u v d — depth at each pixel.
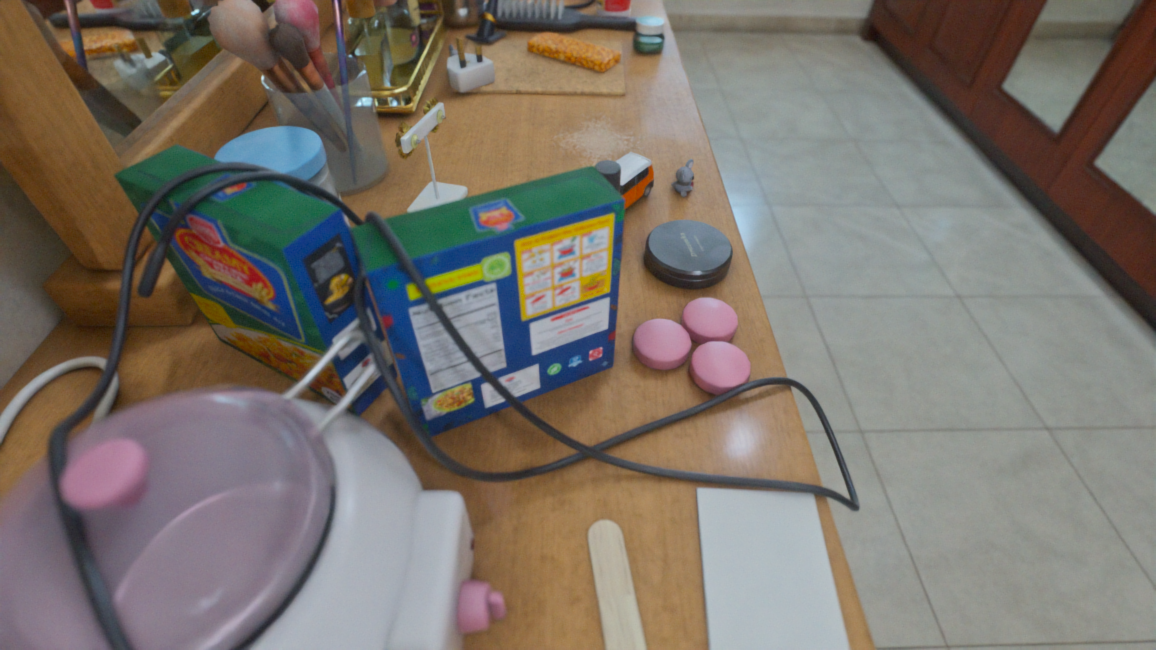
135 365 0.376
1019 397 1.334
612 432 0.348
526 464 0.332
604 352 0.368
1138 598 1.022
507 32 0.803
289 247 0.262
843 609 0.279
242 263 0.290
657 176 0.548
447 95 0.661
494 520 0.308
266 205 0.282
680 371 0.382
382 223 0.259
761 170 2.007
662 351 0.376
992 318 1.517
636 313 0.419
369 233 0.268
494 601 0.241
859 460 1.210
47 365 0.374
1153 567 1.061
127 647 0.161
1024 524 1.116
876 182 1.971
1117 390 1.355
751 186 1.934
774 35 2.926
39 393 0.358
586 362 0.366
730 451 0.341
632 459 0.336
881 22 2.720
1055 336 1.475
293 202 0.284
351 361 0.328
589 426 0.351
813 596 0.281
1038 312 1.537
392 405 0.358
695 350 0.380
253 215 0.275
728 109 2.328
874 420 1.282
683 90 0.682
